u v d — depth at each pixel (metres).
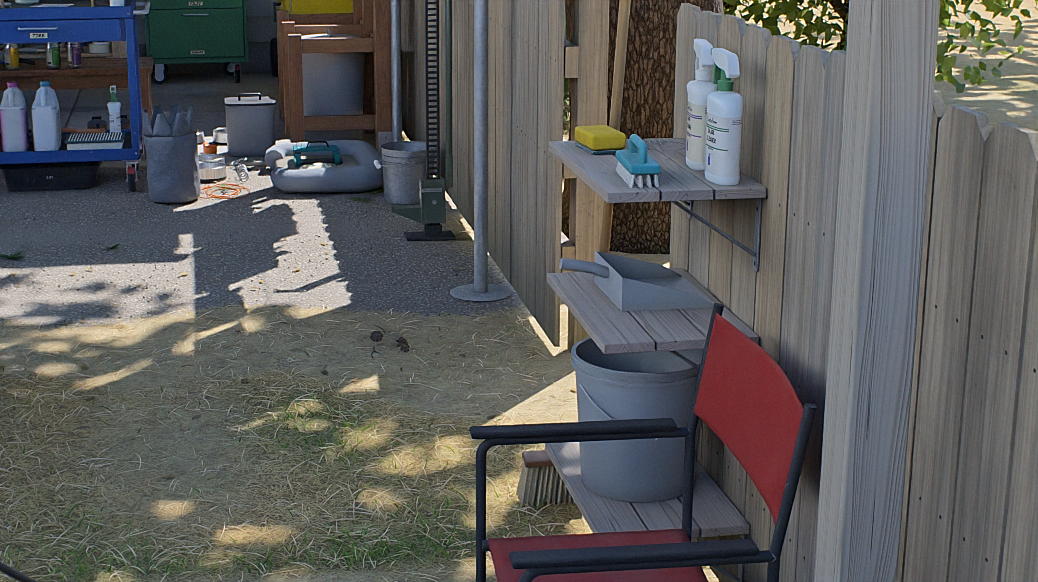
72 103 9.573
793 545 3.035
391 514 3.909
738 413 2.935
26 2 7.269
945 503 2.390
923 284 2.430
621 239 6.338
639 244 6.313
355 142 7.829
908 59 2.101
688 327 3.212
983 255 2.238
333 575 3.592
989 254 2.221
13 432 4.415
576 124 4.896
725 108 3.054
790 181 2.967
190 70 10.740
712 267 3.447
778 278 3.051
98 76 7.838
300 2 9.080
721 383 3.025
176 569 3.594
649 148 3.443
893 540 2.288
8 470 4.147
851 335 2.201
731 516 3.305
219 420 4.480
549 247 5.067
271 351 5.098
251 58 10.795
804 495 2.964
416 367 4.971
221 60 10.269
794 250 2.963
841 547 2.276
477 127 5.579
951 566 2.378
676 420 3.325
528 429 3.079
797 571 3.016
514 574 3.005
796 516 3.013
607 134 3.367
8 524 3.826
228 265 6.096
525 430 3.074
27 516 3.872
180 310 5.531
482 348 5.158
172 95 9.872
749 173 3.186
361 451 4.264
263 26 10.732
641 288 3.309
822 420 2.860
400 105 7.947
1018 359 2.154
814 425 2.899
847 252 2.201
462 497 4.009
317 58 8.145
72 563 3.634
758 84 3.111
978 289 2.258
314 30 8.493
